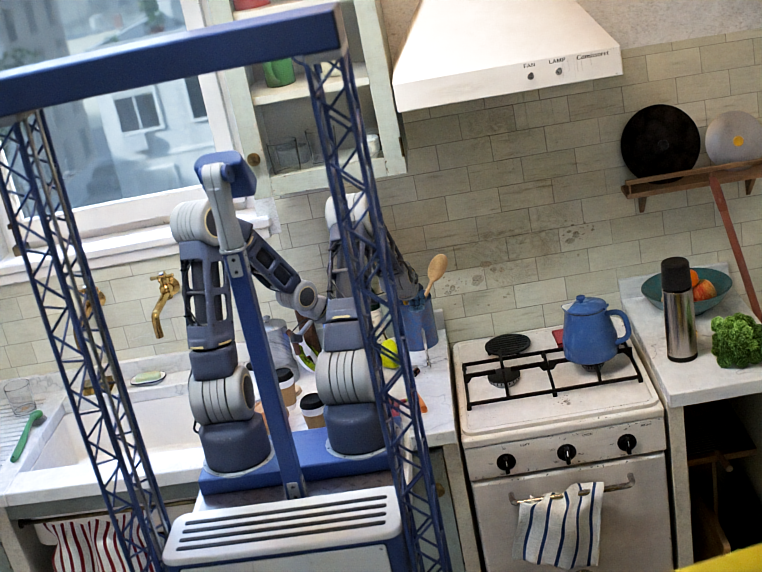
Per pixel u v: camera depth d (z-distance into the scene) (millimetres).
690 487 3170
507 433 2513
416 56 2373
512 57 2334
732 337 2435
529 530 2548
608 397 2562
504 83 2344
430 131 2830
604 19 2711
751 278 2969
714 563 1192
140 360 3083
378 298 1658
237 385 2095
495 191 2889
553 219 2916
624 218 2911
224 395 2095
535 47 2336
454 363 2929
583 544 2542
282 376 2675
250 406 2138
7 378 3136
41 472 2646
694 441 2864
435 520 1806
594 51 2312
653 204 2894
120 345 3086
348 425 2094
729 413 2966
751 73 2750
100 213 3001
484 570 2911
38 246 3085
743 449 2778
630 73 2759
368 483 2085
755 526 2855
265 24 1498
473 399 2688
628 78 2764
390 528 1819
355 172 2560
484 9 2401
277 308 3032
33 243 3081
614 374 2667
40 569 2768
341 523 1862
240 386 2099
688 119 2784
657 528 2608
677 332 2525
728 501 3051
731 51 2729
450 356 3052
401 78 2354
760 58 2734
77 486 2553
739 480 3004
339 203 1681
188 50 1515
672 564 2652
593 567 2656
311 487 2111
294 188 2578
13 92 1544
